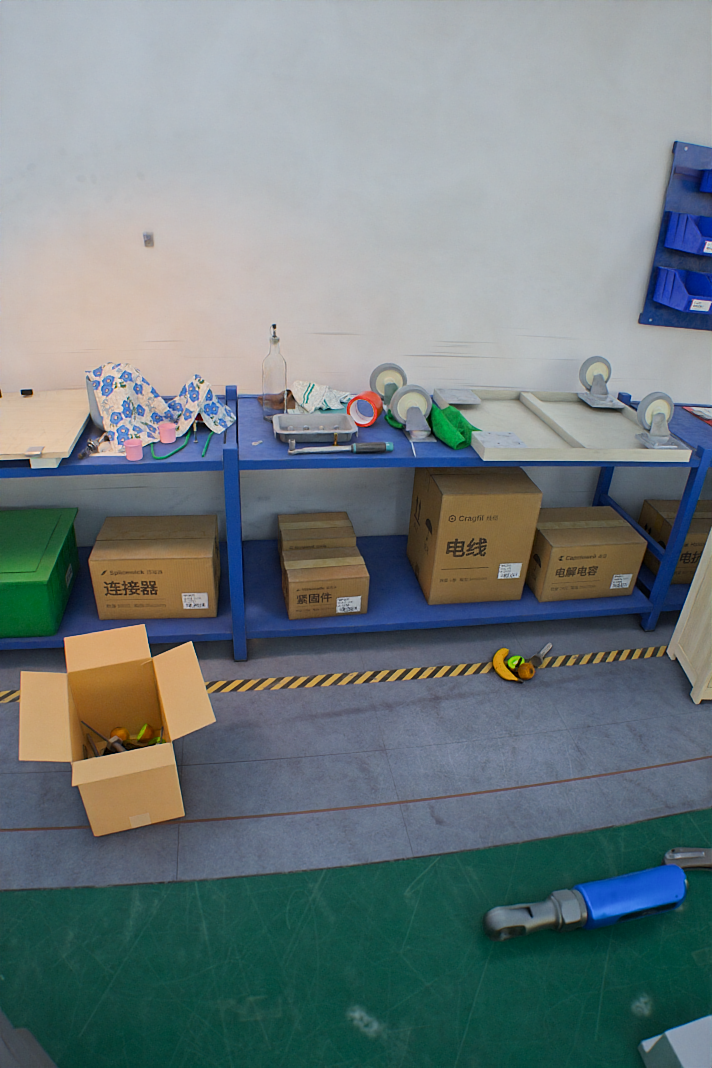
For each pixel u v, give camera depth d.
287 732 1.881
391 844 1.578
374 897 0.630
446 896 0.635
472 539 2.151
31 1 1.582
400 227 2.103
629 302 2.370
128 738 1.757
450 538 2.134
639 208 2.188
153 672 1.729
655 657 2.273
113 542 2.044
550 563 2.233
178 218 1.967
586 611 2.292
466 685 2.101
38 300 2.011
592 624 2.426
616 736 1.933
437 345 2.340
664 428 1.986
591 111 1.991
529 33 1.839
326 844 1.567
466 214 2.114
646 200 2.176
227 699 1.978
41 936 0.561
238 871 1.483
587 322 2.387
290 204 2.007
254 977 0.551
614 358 2.482
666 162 2.113
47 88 1.702
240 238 2.035
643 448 2.066
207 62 1.748
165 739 1.816
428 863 0.668
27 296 1.997
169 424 1.864
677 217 2.148
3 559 1.921
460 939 0.595
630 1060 0.498
